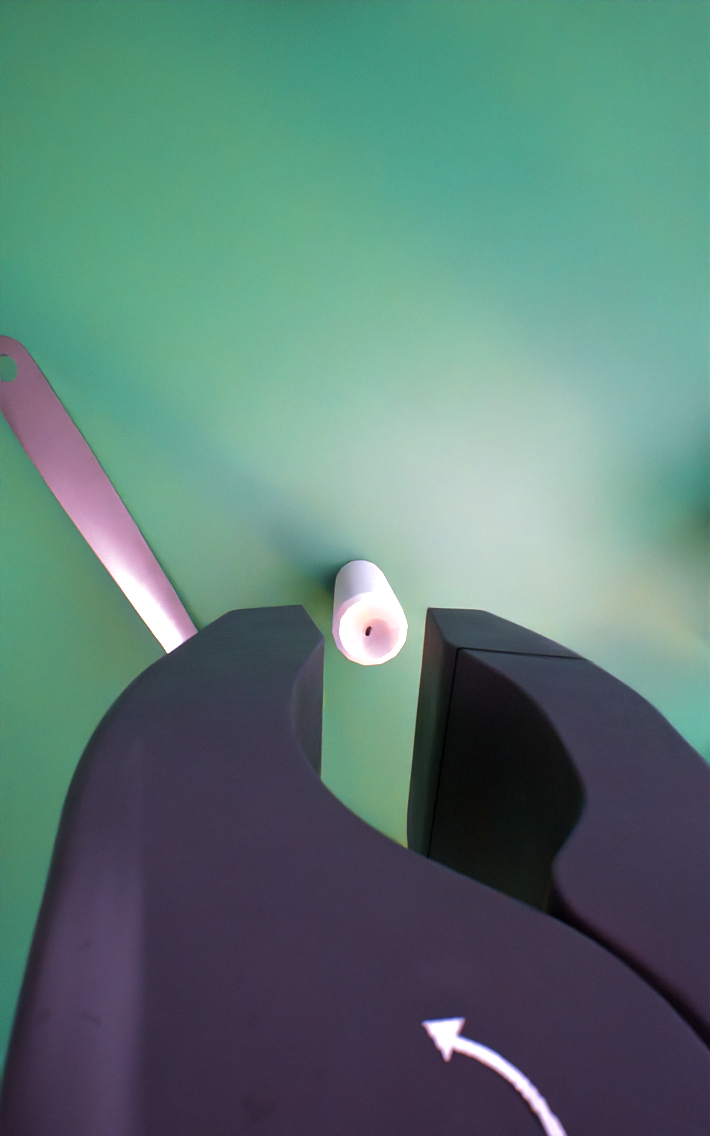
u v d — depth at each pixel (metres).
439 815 0.117
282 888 0.055
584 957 0.050
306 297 0.247
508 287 0.250
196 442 0.252
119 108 0.236
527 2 0.238
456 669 0.105
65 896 0.053
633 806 0.066
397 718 0.270
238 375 0.250
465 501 0.260
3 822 0.267
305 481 0.256
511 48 0.240
